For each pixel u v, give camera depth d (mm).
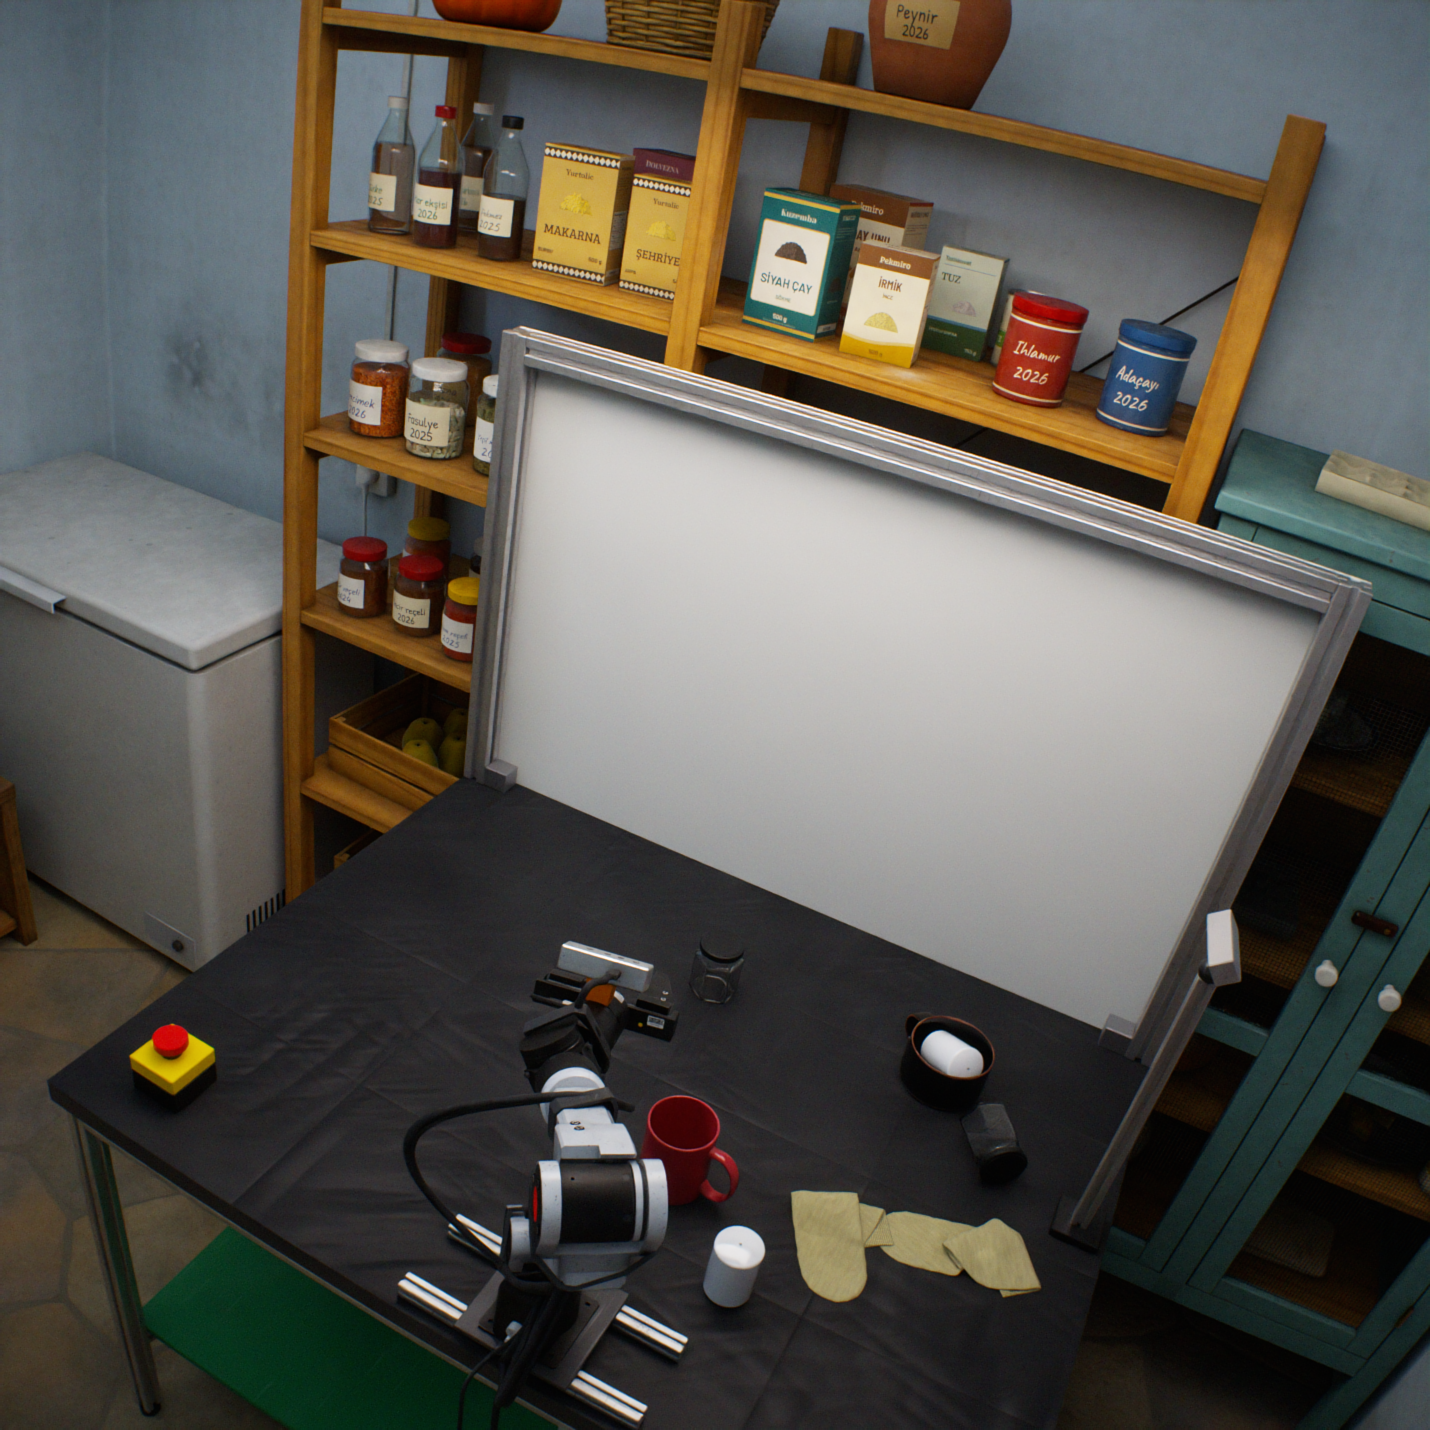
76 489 2588
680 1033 1593
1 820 2362
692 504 1686
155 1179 2097
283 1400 1575
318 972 1580
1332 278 1626
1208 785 1514
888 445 1488
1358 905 1527
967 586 1557
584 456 1731
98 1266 1923
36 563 2261
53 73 2361
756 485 1632
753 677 1751
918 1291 1296
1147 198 1698
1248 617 1412
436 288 2242
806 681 1716
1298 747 1404
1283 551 1409
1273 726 1448
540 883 1818
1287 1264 1934
